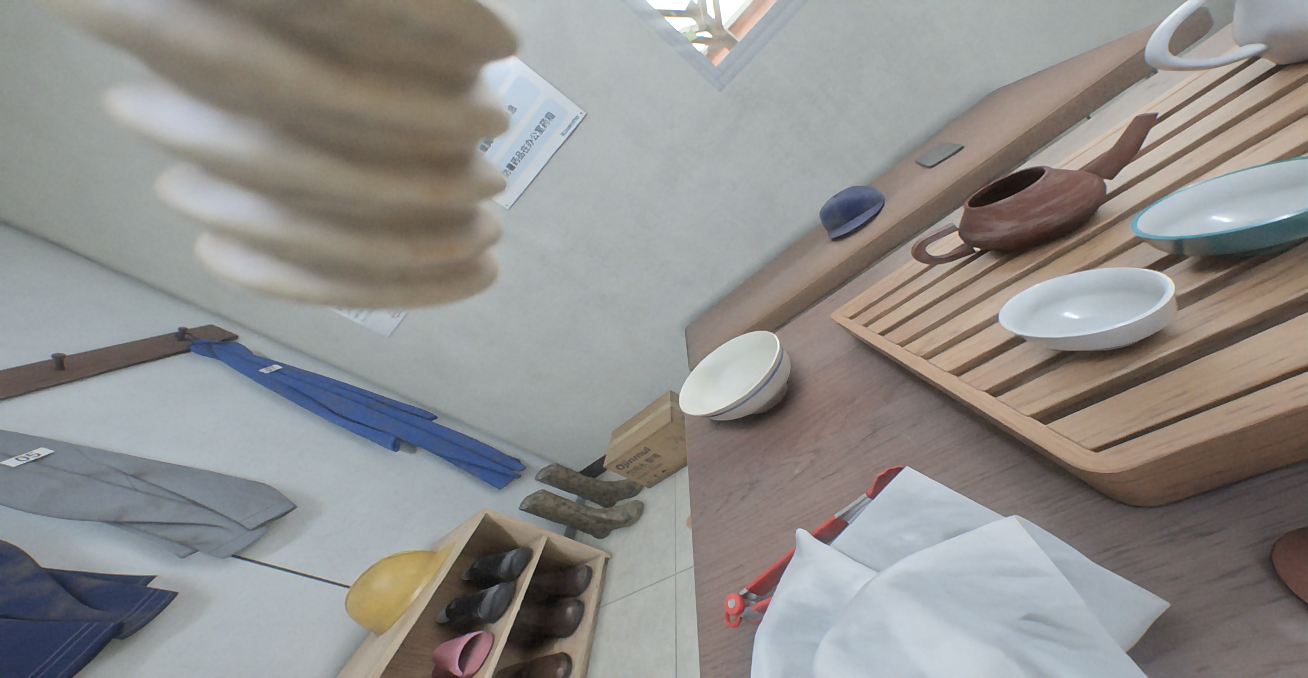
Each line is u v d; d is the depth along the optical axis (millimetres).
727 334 995
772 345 471
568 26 945
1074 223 251
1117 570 161
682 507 1199
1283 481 148
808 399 406
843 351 427
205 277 1336
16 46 980
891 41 954
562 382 1583
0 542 716
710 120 1053
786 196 1162
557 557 1262
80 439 936
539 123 1058
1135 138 232
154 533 850
